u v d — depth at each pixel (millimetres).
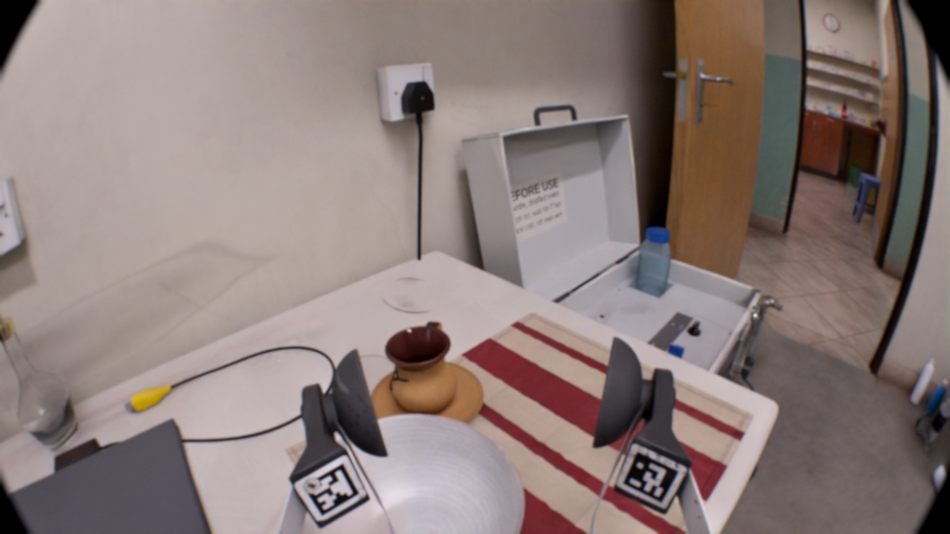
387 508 286
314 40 505
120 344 437
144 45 348
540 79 827
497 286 619
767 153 2427
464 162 766
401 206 704
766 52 2124
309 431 114
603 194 987
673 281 919
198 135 445
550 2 772
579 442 350
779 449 1020
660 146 1306
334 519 109
